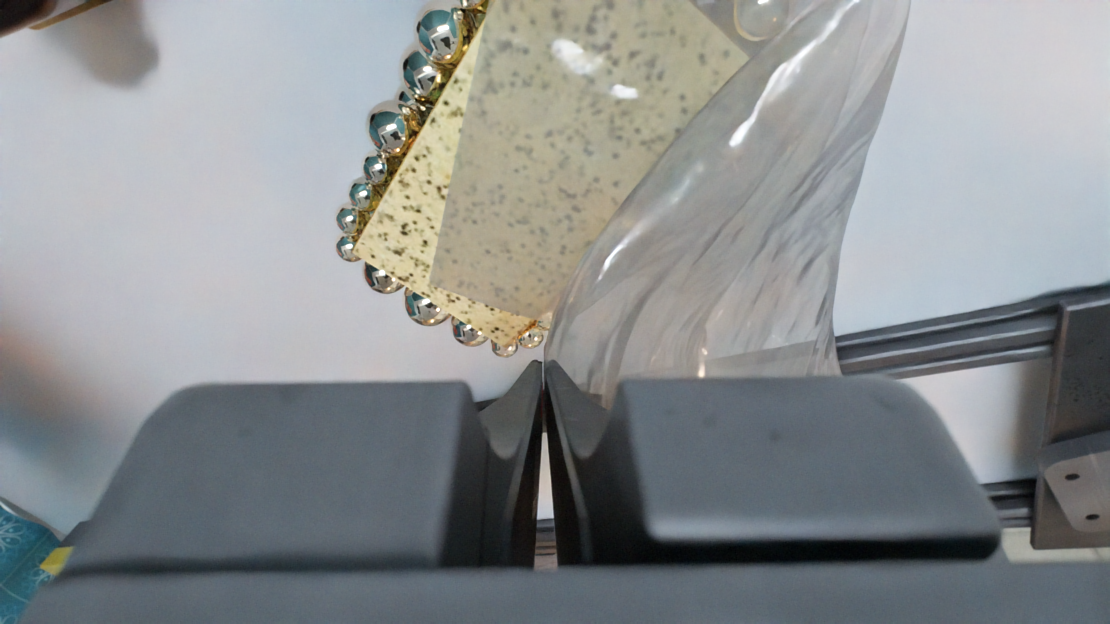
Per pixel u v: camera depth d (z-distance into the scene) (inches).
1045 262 9.34
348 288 12.49
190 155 10.87
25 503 24.34
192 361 15.33
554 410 3.85
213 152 10.74
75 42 9.73
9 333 15.96
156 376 16.11
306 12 8.73
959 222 9.14
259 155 10.60
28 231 13.06
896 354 10.12
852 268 10.02
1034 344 9.61
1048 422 10.33
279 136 10.26
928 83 7.91
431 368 13.80
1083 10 7.08
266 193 11.16
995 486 12.90
